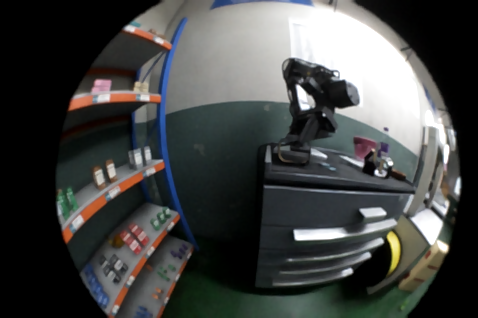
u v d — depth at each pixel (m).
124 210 0.465
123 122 0.375
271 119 0.569
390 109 0.363
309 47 0.330
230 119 0.587
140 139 0.592
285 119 0.560
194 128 0.621
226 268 0.781
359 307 0.252
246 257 0.907
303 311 0.412
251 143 0.634
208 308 0.417
